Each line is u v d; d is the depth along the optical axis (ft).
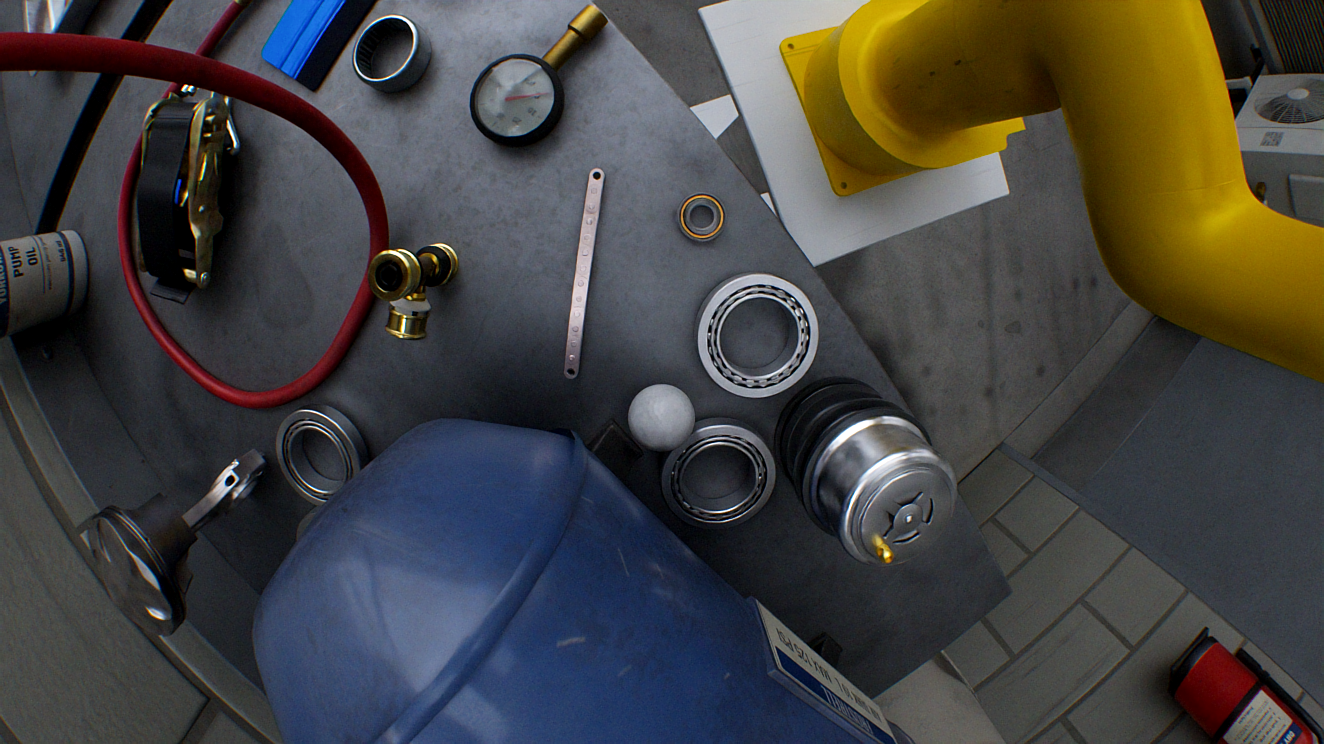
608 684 0.513
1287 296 0.263
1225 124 0.325
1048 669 2.630
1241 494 2.446
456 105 0.939
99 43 0.218
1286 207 2.344
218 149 0.803
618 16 3.366
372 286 0.776
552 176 1.003
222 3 0.753
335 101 0.896
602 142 0.995
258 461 1.026
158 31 0.720
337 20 0.827
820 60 1.014
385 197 0.972
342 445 1.039
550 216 1.025
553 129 0.977
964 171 1.236
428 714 0.394
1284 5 1.738
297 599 0.448
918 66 0.753
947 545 1.355
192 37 0.760
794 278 1.107
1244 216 0.335
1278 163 2.204
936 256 4.095
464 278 1.039
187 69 0.367
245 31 0.796
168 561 0.611
